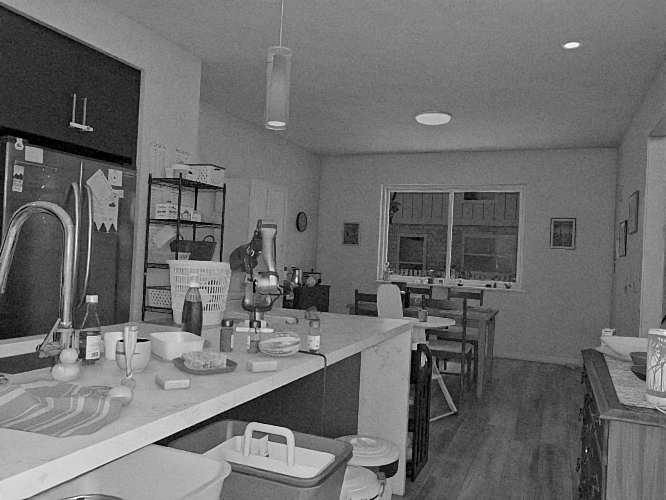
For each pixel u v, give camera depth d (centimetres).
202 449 155.7
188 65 403.2
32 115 290.8
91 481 115.5
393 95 485.4
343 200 788.9
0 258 136.8
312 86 470.7
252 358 164.1
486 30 339.2
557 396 504.4
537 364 660.0
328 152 774.2
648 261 412.6
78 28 311.1
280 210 602.6
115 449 92.3
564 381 571.0
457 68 409.0
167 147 385.3
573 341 663.3
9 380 125.0
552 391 523.4
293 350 166.7
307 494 127.0
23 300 282.4
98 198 325.0
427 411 308.6
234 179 550.4
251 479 131.8
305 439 156.2
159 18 345.2
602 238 654.0
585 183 663.0
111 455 91.5
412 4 309.2
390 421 281.9
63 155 301.4
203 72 447.4
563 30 333.7
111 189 333.9
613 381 195.3
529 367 638.5
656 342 165.7
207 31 362.2
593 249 657.5
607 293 650.2
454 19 325.9
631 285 477.9
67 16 303.9
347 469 209.3
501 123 564.9
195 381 132.6
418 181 745.6
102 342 182.2
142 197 364.5
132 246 353.7
